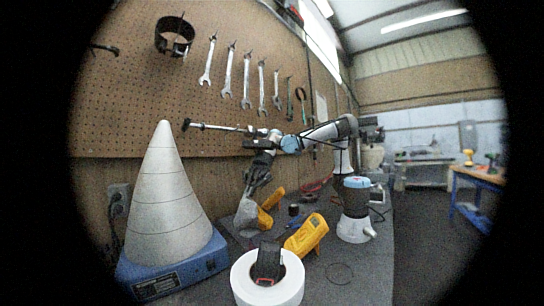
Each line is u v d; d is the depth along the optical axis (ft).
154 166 0.685
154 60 1.035
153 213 0.575
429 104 8.164
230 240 1.161
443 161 6.358
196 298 0.461
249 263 0.714
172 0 1.031
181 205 0.742
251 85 2.222
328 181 3.854
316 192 2.873
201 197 1.523
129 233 0.470
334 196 2.413
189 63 1.382
